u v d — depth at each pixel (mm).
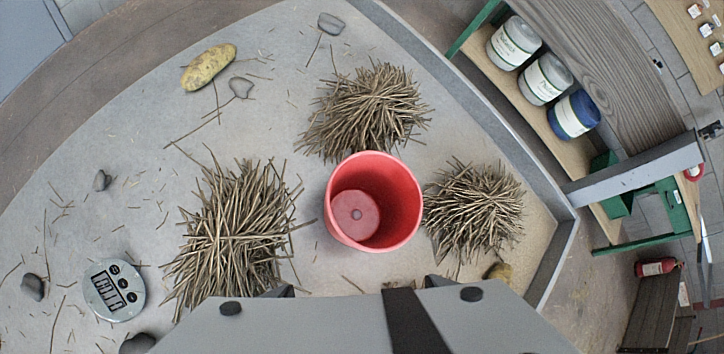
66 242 255
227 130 370
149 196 314
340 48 465
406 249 396
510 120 1713
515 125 1715
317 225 371
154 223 308
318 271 354
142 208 307
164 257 301
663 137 294
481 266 423
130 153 318
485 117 485
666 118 274
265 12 446
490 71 1515
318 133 390
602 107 360
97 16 1066
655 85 264
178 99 359
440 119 481
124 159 313
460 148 476
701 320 1395
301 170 385
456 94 497
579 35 317
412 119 430
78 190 279
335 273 360
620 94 321
